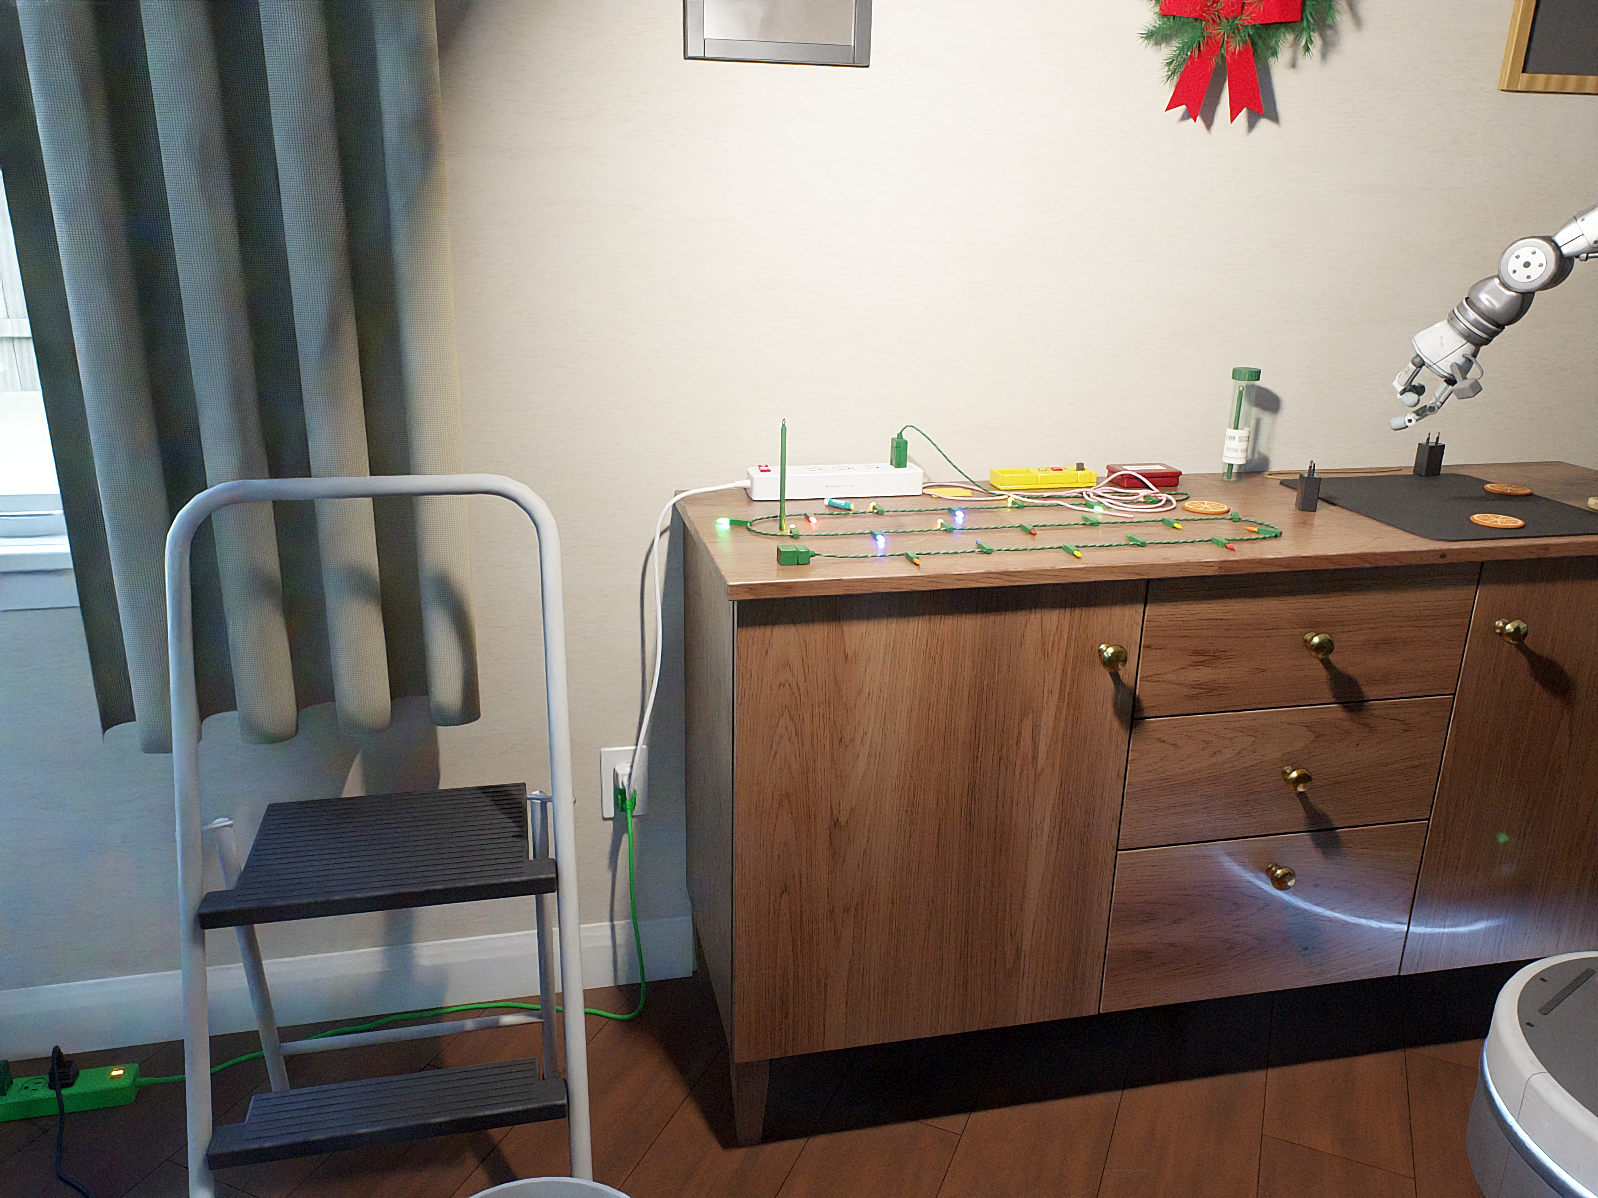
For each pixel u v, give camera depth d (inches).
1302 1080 69.44
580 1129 54.28
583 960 75.24
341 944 71.91
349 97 56.70
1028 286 68.79
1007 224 67.43
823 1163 62.69
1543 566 61.82
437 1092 53.94
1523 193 73.88
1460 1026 74.38
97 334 53.02
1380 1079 69.70
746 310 65.70
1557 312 76.98
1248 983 66.14
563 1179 47.02
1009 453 71.69
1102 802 60.34
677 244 63.85
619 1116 65.57
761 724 54.85
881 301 67.19
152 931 69.09
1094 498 66.62
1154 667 58.57
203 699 62.85
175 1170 61.62
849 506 63.94
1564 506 67.54
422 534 59.57
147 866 67.87
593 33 59.91
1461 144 72.00
